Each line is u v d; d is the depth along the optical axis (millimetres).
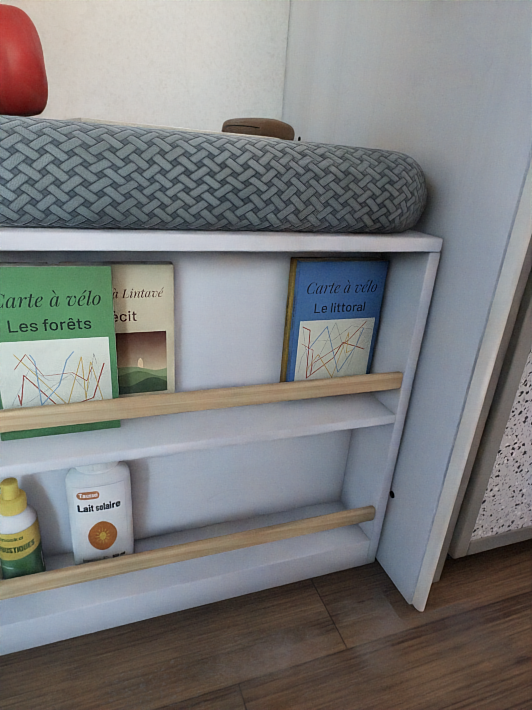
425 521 565
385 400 590
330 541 642
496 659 548
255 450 631
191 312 524
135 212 385
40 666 507
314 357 570
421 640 564
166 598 563
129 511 549
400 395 560
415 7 517
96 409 439
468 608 610
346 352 583
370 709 489
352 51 642
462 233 475
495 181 432
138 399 451
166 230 414
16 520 501
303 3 768
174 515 629
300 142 435
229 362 565
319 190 426
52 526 573
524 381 535
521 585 650
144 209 385
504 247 429
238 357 566
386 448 595
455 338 495
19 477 533
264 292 544
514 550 710
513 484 607
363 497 658
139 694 487
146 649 532
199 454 603
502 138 422
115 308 475
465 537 614
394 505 624
